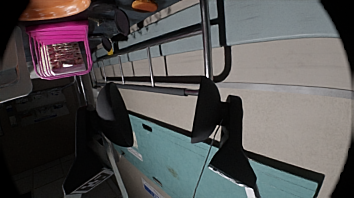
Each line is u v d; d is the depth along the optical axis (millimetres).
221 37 484
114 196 2216
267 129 477
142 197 1618
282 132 444
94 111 86
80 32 483
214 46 513
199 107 72
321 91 341
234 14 432
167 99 823
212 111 74
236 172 60
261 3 370
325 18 274
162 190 1182
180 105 758
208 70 459
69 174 62
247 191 70
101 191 2327
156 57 794
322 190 379
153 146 1003
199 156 692
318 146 375
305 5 299
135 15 457
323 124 356
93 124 83
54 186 2451
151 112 984
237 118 74
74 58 659
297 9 315
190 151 730
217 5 461
